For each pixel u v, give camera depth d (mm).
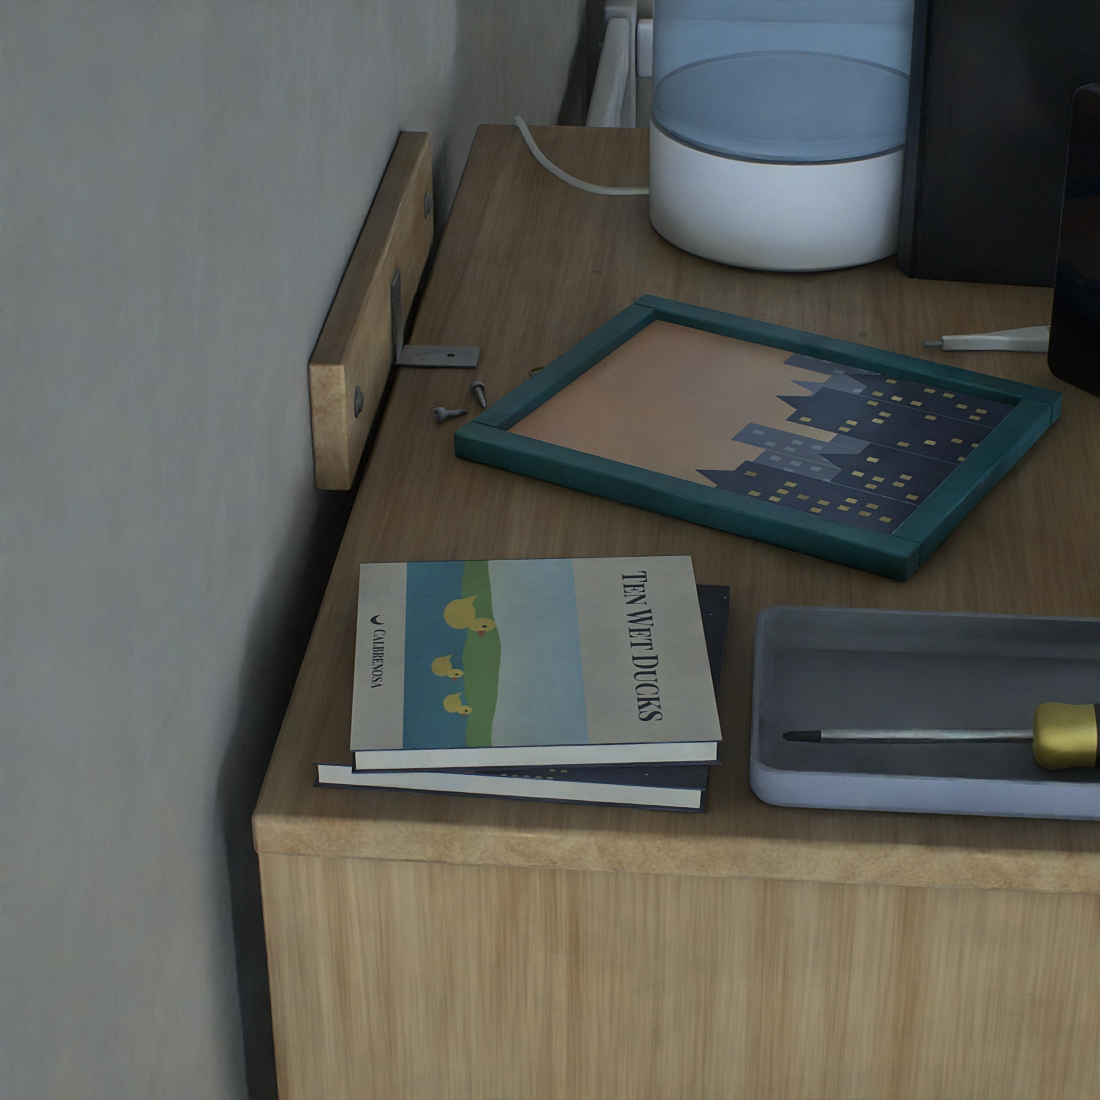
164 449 926
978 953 1021
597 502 1235
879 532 1192
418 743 1012
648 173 1616
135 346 877
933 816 1006
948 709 1068
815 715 1065
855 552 1172
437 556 1190
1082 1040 1038
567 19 2644
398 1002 1062
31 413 754
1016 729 1027
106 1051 873
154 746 928
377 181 1404
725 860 999
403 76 1487
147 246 888
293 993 1065
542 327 1413
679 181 1479
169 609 944
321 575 1273
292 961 1056
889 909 1014
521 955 1043
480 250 1509
